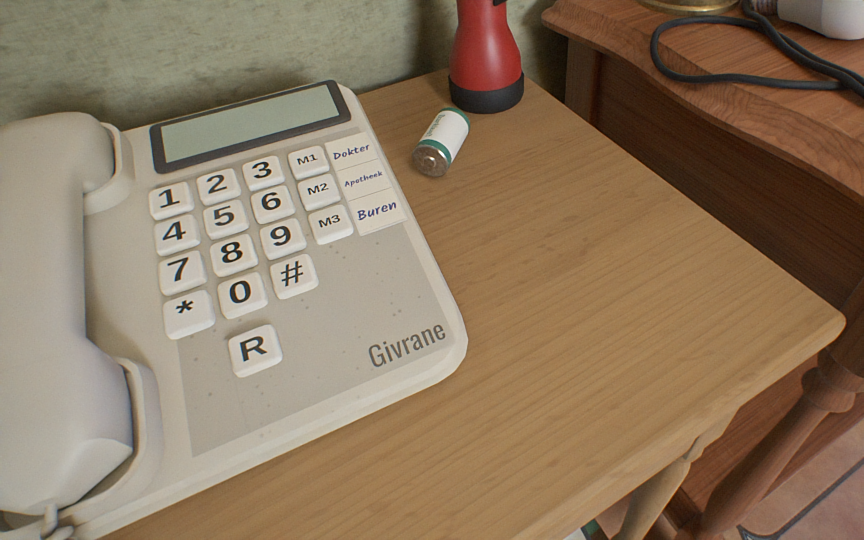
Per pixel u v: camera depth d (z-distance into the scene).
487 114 0.391
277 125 0.295
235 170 0.278
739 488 0.529
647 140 0.456
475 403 0.222
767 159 0.352
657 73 0.373
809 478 0.889
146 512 0.189
